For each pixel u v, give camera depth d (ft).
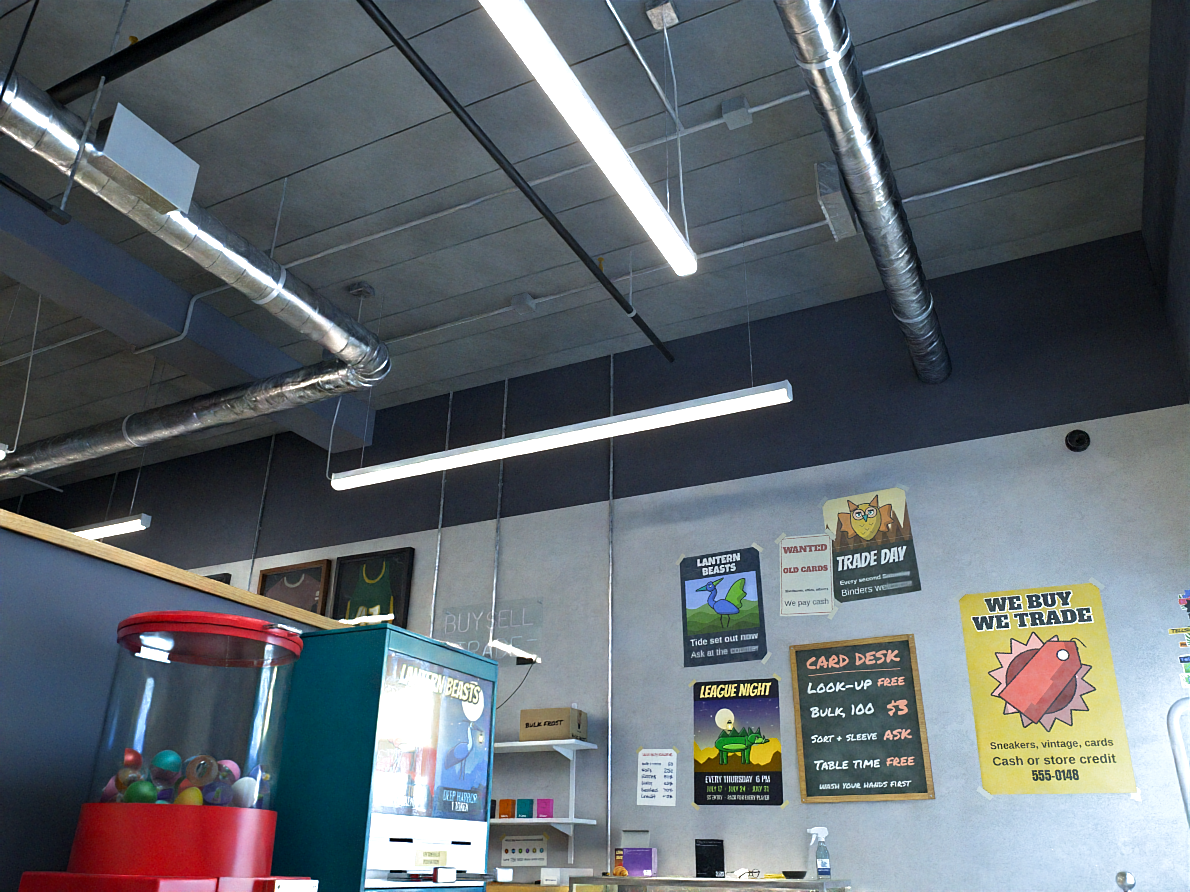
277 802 6.138
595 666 17.081
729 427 17.687
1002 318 16.052
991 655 14.134
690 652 16.345
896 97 12.951
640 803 15.736
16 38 12.159
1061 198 14.840
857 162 11.102
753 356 18.034
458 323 18.265
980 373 15.866
